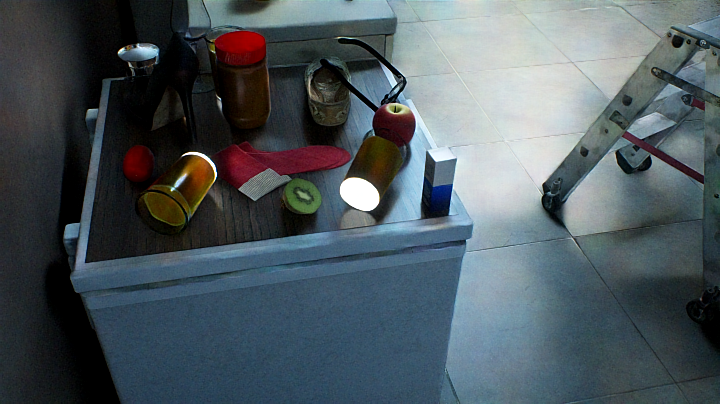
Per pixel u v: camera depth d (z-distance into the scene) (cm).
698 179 188.5
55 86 119.0
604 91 304.8
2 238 83.5
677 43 178.9
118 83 127.7
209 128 116.1
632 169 251.7
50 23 121.3
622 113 199.2
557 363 183.9
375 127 110.1
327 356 110.0
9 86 93.6
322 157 109.2
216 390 109.1
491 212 234.6
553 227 229.0
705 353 188.0
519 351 186.8
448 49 335.4
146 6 208.6
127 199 100.2
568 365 183.4
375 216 98.4
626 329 194.1
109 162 107.5
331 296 101.0
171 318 96.4
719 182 179.7
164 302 94.1
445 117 284.2
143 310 94.2
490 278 209.0
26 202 94.6
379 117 109.2
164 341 99.1
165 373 103.6
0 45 92.0
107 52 179.0
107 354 98.2
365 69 134.6
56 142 114.8
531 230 227.5
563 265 214.4
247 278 94.5
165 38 216.3
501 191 244.3
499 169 255.1
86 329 119.8
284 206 98.7
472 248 219.7
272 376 110.1
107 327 94.7
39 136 105.1
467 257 216.3
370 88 128.6
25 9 106.4
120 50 121.7
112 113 119.2
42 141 106.4
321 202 100.7
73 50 137.5
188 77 102.7
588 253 219.1
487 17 367.5
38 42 111.5
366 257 97.5
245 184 103.0
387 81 130.9
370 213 98.9
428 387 122.2
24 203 93.6
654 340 191.1
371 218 98.0
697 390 178.2
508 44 341.4
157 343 99.0
